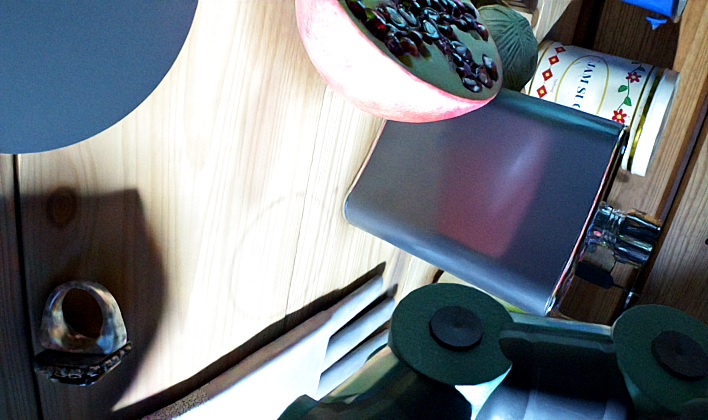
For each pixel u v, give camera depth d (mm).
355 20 139
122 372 180
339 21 141
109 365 137
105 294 142
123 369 180
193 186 176
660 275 474
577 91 371
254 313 233
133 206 159
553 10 401
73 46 117
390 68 143
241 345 234
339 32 143
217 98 170
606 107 358
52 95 118
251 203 204
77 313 156
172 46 141
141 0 127
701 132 433
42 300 143
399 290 356
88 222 148
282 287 243
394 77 145
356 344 315
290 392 264
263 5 169
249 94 181
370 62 144
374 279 307
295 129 208
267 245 222
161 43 137
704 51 414
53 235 139
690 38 419
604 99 358
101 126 133
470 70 167
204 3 150
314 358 272
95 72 125
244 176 195
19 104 112
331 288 280
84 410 171
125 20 126
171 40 139
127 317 173
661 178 460
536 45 260
